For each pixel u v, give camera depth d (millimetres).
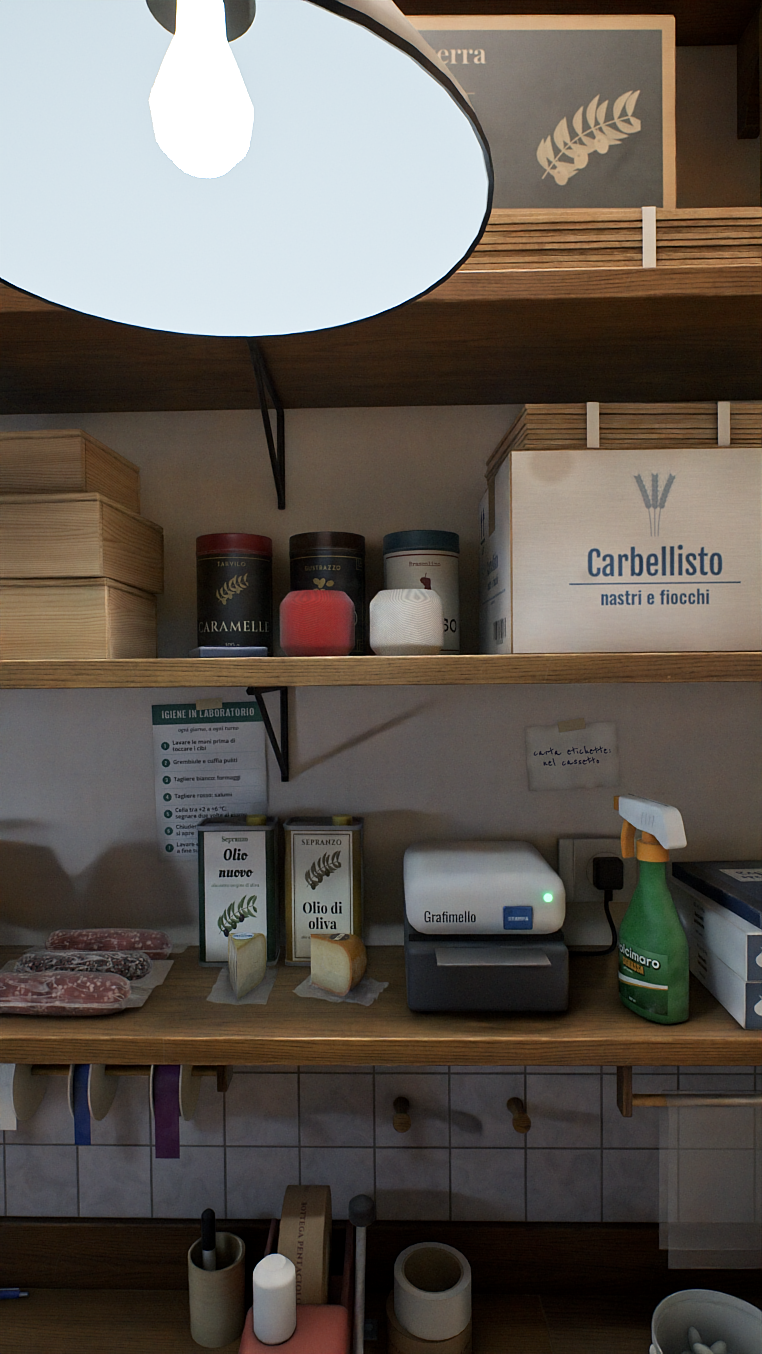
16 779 1066
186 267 612
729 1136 1037
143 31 485
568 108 766
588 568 771
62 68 478
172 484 1052
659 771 1042
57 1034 802
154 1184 1060
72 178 540
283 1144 1054
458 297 741
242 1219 1061
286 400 1010
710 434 780
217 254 610
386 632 814
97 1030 811
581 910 1049
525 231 749
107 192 559
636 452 768
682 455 768
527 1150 1045
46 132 506
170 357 868
